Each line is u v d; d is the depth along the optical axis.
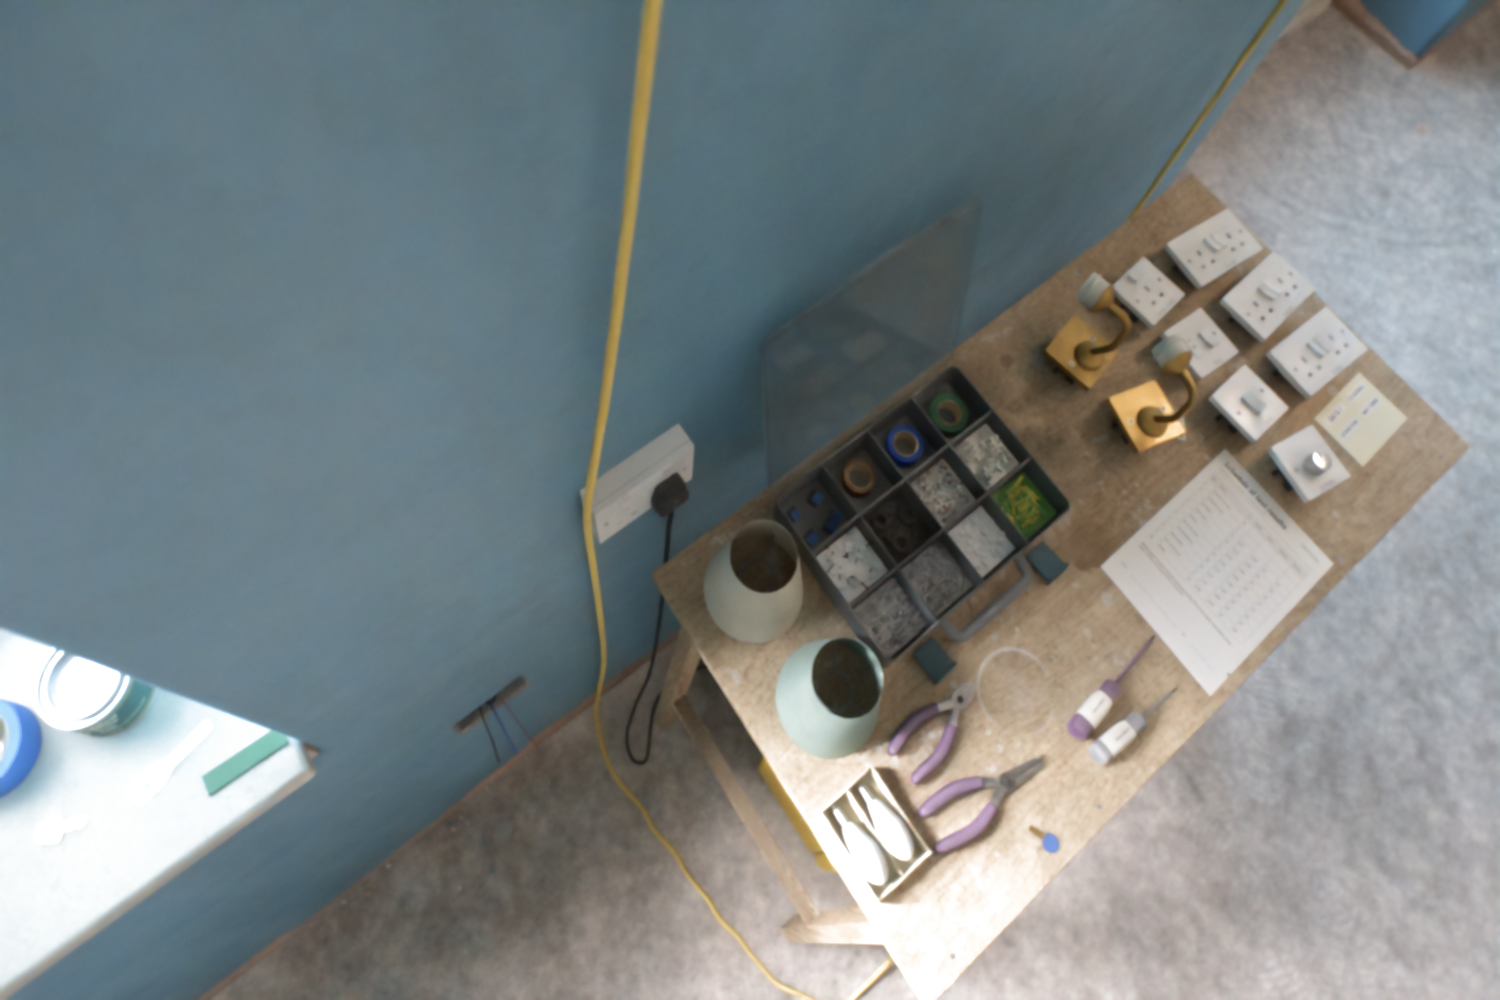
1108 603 1.127
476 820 1.729
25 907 0.887
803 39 0.597
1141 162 1.433
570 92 0.493
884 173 0.836
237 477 0.554
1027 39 0.821
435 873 1.688
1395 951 1.742
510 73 0.456
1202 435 1.232
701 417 1.003
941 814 1.016
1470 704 1.947
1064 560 1.146
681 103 0.564
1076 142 1.140
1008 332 1.278
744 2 0.531
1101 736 1.045
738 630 1.060
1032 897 0.987
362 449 0.620
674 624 1.767
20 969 0.866
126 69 0.335
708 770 1.792
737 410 1.064
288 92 0.384
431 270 0.528
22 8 0.299
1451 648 1.994
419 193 0.477
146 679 0.662
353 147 0.427
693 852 1.731
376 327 0.534
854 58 0.655
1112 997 1.679
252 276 0.445
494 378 0.662
